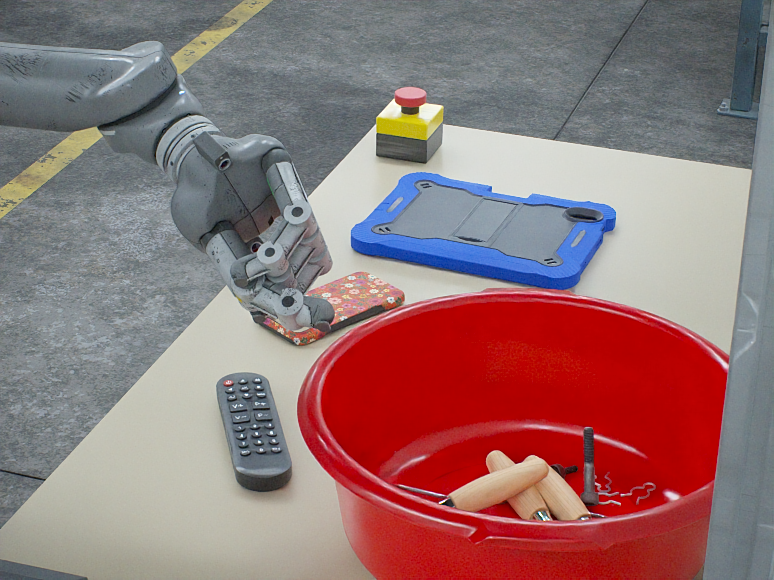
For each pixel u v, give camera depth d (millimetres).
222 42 4822
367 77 4610
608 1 5170
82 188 3988
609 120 4381
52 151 4164
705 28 4980
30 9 5036
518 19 5021
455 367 1682
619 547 1386
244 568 1527
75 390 3227
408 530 1412
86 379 3261
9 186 3990
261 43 4820
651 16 5061
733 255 2064
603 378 1676
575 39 4884
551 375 1693
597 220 2095
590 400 1688
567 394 1695
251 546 1555
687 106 4469
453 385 1687
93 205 3911
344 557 1543
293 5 5097
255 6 5083
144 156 1568
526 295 1673
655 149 4228
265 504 1611
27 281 3594
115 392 3223
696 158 4185
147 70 1559
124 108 1563
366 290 1949
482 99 4488
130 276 3620
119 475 1648
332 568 1529
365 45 4818
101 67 1572
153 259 3687
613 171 2267
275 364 1830
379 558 1465
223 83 4558
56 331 3416
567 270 1988
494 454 1627
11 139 4224
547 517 1561
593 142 4259
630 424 1672
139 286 3582
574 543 1338
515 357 1690
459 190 2171
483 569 1397
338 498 1524
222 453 1683
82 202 3924
